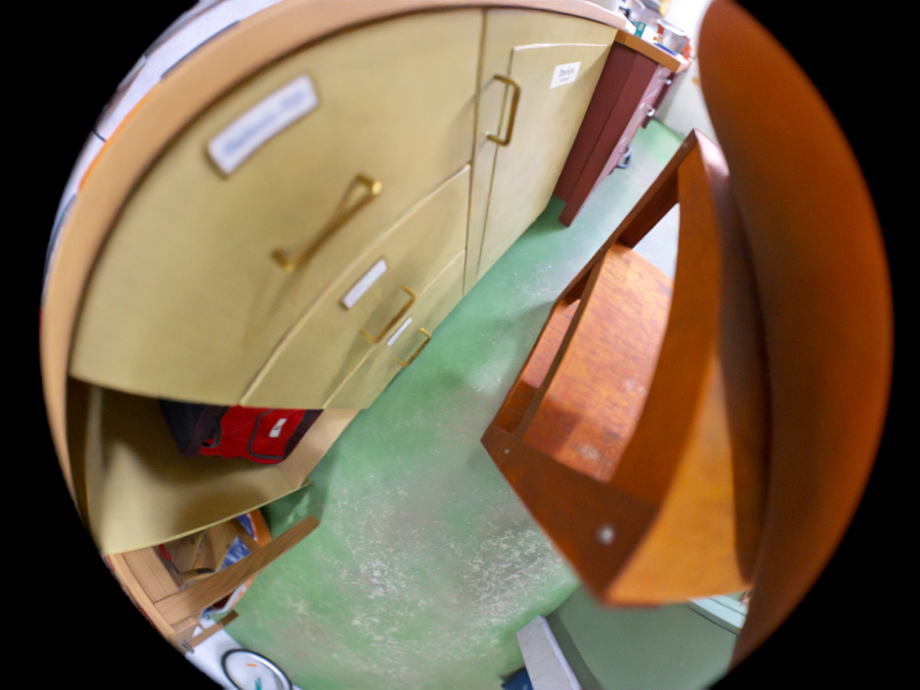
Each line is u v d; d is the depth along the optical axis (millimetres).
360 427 817
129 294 63
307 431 690
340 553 677
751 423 107
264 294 192
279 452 602
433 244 424
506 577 684
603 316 503
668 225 1133
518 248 1018
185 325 124
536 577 683
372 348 499
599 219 1092
